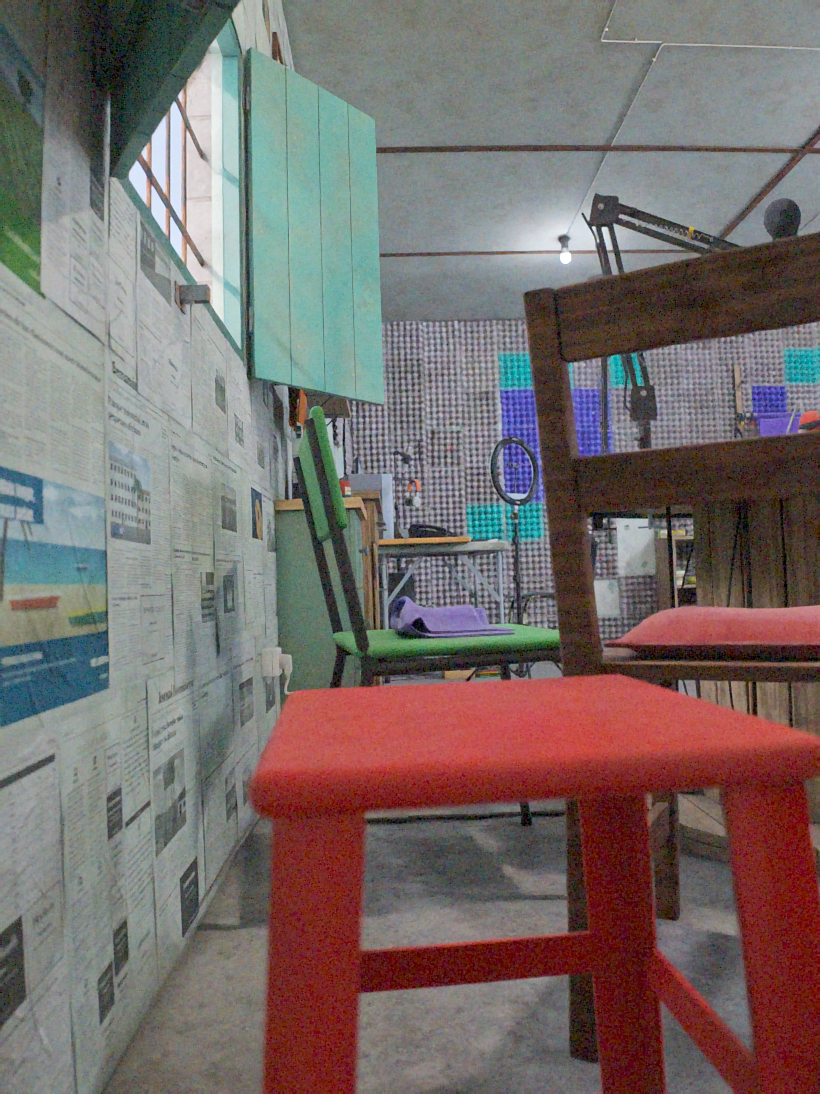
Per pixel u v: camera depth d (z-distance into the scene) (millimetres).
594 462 823
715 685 1601
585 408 6181
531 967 668
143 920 953
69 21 791
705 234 1396
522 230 4584
